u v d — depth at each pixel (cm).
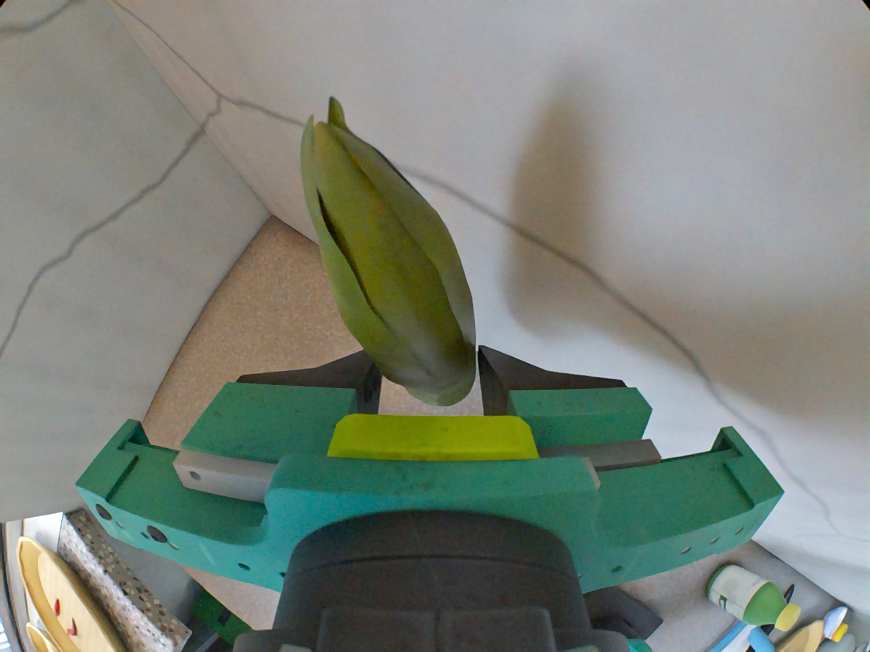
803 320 6.0
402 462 5.7
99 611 21.7
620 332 14.2
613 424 8.6
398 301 6.9
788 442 10.4
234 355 38.7
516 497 5.1
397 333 8.1
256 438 7.4
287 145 18.1
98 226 20.3
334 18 7.3
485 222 13.6
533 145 8.3
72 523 25.4
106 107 14.9
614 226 9.1
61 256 17.8
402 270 6.3
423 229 6.0
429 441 5.9
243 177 32.8
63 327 20.7
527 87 6.7
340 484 5.2
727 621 30.6
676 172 6.1
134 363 32.3
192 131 24.0
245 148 23.1
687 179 6.0
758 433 12.0
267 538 5.7
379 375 14.0
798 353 6.9
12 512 15.7
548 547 5.0
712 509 6.4
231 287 40.1
